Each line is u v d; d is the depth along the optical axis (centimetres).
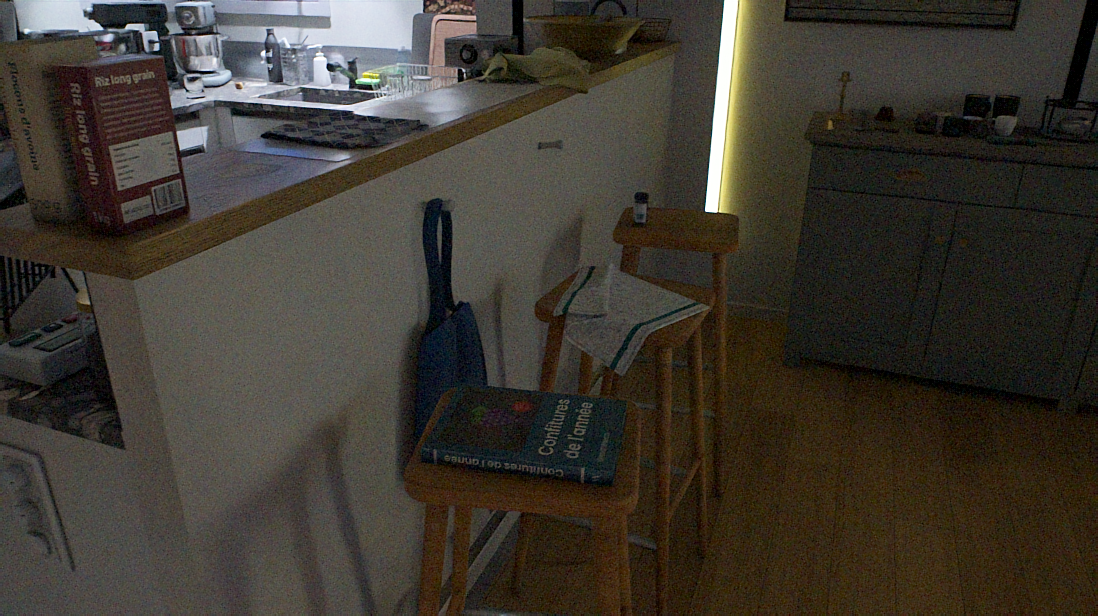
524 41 317.2
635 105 280.0
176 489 101.1
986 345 281.5
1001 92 288.0
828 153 276.2
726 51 317.2
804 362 316.0
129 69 85.3
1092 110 257.6
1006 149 253.4
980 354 283.4
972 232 268.6
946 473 247.3
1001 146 254.7
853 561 210.3
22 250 91.5
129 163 87.2
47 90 86.5
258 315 110.2
